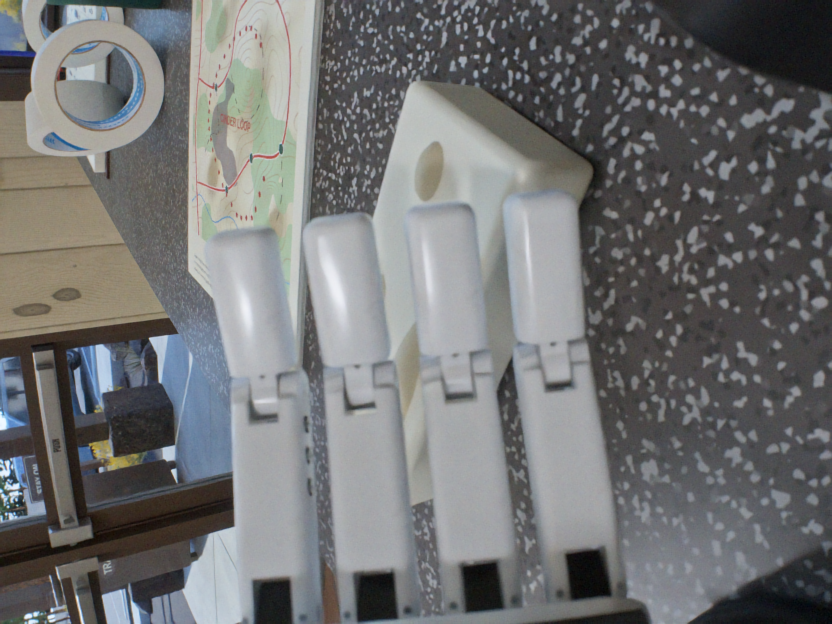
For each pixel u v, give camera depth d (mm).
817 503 134
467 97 193
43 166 1504
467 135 175
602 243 178
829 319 128
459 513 120
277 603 120
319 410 351
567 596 114
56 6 1357
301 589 118
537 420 125
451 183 183
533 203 120
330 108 300
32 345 1773
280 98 333
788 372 137
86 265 1668
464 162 177
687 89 149
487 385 128
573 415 125
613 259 176
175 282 593
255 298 125
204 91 442
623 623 98
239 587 120
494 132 172
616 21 163
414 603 117
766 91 133
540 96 190
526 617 104
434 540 270
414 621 106
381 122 265
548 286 124
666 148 157
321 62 303
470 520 120
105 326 1768
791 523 139
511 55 198
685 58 148
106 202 910
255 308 126
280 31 324
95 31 506
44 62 493
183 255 557
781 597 138
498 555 118
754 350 144
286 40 319
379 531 121
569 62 179
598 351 184
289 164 332
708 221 150
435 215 121
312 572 122
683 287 158
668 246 160
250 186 384
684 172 154
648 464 173
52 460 1908
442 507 121
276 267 127
